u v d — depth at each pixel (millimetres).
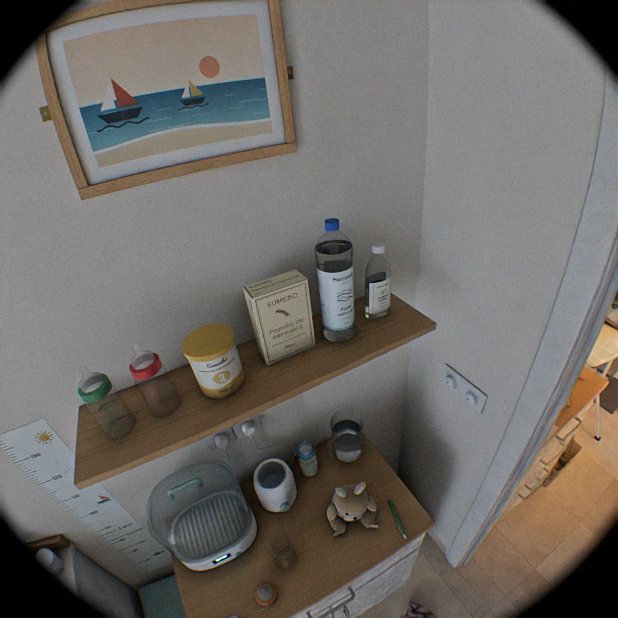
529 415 796
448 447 1200
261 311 689
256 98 599
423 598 1333
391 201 872
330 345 805
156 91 519
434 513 1462
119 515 920
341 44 629
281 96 611
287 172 704
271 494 952
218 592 825
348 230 848
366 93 703
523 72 554
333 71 649
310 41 601
